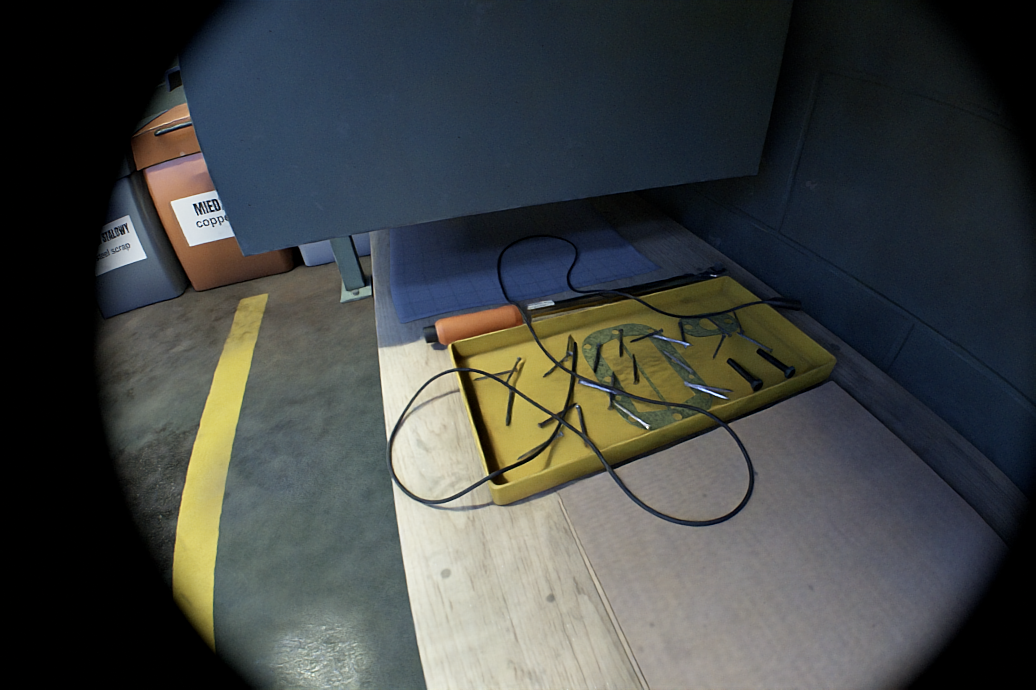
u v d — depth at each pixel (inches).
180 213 33.45
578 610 11.43
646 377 18.62
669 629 10.19
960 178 15.79
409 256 27.11
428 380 17.17
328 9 12.10
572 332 21.15
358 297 37.08
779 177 25.05
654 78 18.03
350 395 28.12
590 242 29.16
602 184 20.10
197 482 22.04
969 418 17.59
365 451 24.61
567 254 27.74
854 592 10.70
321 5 11.94
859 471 13.87
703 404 17.42
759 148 22.62
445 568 12.25
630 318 22.18
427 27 13.65
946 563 11.05
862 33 17.74
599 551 11.85
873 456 14.34
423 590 11.70
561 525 13.46
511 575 12.17
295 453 24.22
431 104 15.20
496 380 17.49
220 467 23.02
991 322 15.94
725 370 19.15
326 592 18.15
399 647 16.59
